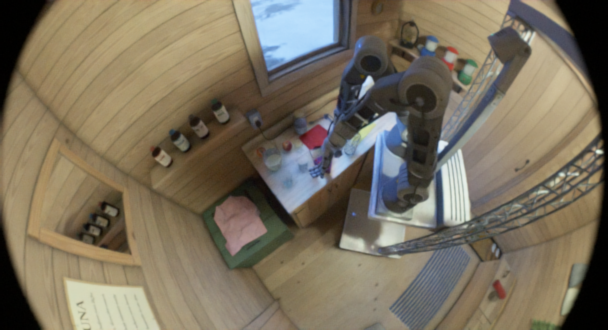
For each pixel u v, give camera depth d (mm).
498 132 961
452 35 830
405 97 276
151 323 297
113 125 485
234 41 644
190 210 1233
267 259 1646
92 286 187
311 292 1454
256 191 1402
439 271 1337
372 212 682
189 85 657
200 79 674
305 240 1709
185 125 779
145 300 348
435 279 1307
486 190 1333
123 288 296
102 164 491
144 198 733
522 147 756
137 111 545
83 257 213
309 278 1524
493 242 1289
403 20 1101
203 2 429
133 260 413
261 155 1140
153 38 404
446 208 583
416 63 246
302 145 1202
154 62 473
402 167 540
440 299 1183
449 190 617
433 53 1014
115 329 165
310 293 1450
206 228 1303
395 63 1521
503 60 167
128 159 634
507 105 763
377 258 1538
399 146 691
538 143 574
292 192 1050
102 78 338
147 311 321
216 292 800
